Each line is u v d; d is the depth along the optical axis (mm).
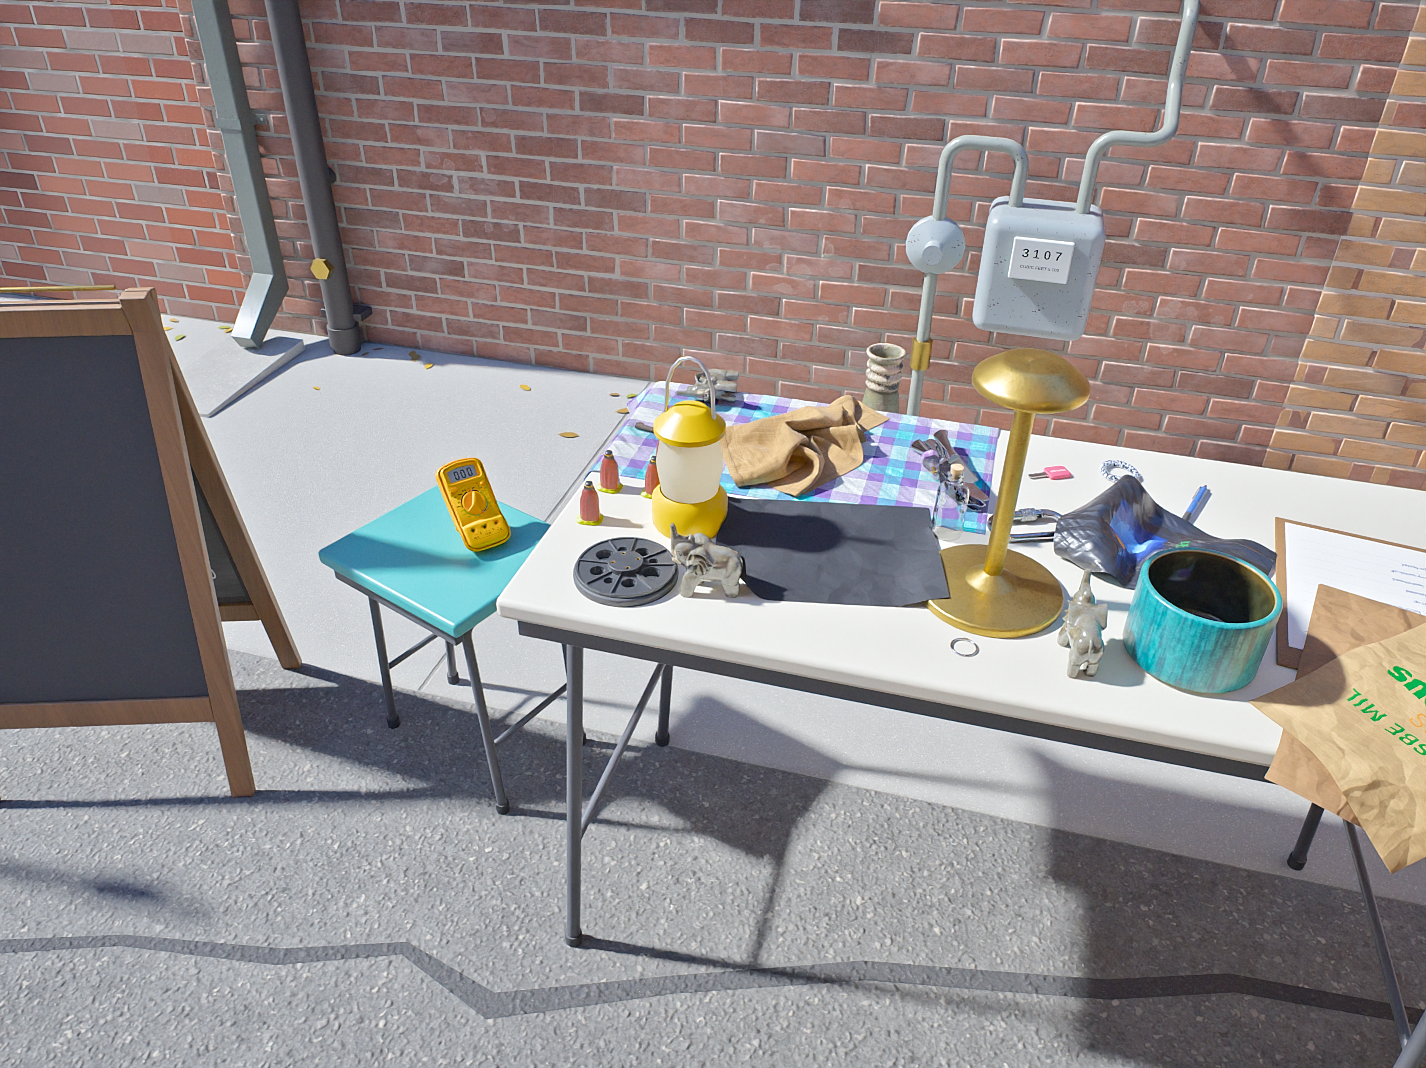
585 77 2871
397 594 1672
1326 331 2708
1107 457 1507
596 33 2800
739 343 3186
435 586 1688
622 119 2909
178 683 1814
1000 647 1155
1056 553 1293
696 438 1235
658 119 2884
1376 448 2837
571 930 1647
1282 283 2679
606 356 3339
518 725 1857
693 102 2831
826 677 1138
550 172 3049
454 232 3240
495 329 3391
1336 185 2522
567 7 2785
